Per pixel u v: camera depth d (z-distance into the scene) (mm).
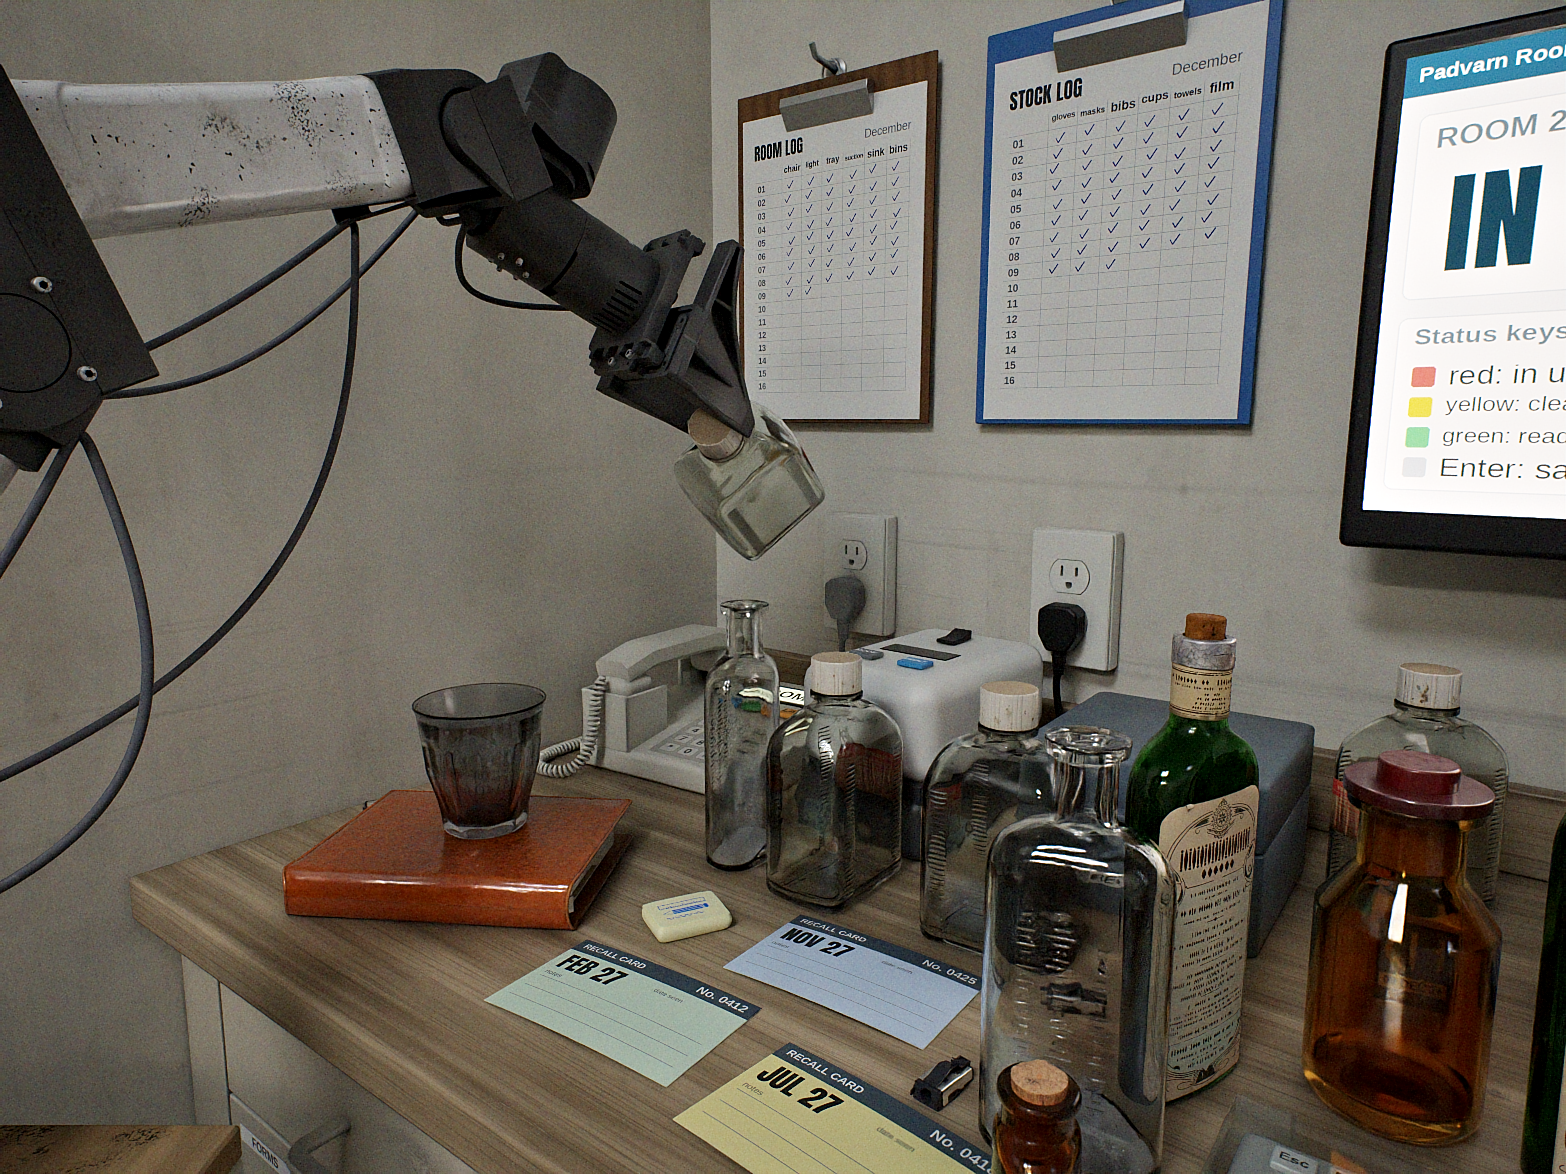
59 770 660
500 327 885
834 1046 505
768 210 1014
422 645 856
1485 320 605
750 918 632
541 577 946
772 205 1010
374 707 827
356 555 802
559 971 570
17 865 647
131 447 673
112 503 396
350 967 578
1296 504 766
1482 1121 455
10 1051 655
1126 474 841
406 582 838
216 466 715
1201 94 758
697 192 1056
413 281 817
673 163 1026
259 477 738
